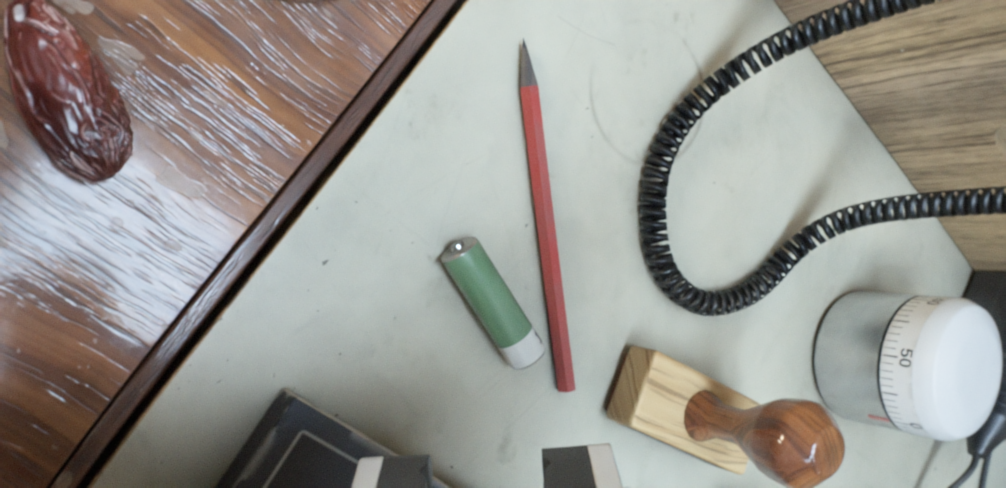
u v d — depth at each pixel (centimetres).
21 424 19.9
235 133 22.7
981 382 31.5
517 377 27.5
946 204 28.3
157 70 21.7
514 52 27.4
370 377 24.8
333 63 24.2
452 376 26.3
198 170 22.2
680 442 28.7
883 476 38.1
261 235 23.1
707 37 32.0
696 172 31.8
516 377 27.5
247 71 22.9
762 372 33.7
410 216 25.5
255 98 23.0
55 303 20.4
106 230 21.0
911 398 31.0
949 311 31.3
